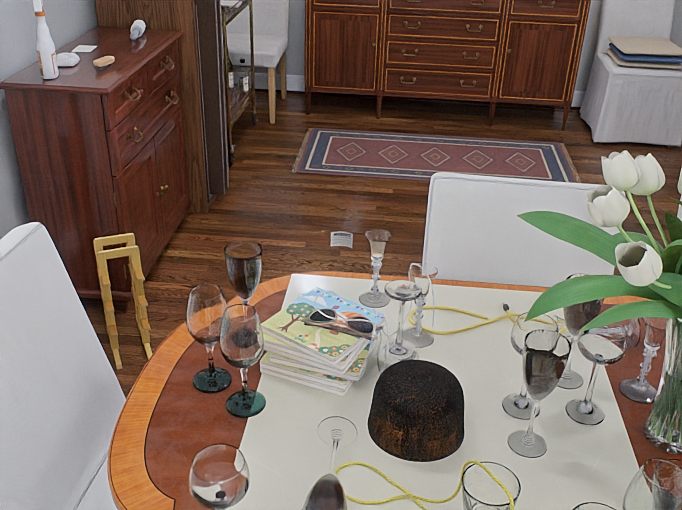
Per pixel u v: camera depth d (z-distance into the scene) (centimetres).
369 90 504.4
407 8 475.7
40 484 141.6
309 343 140.7
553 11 468.1
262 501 119.9
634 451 132.3
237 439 132.1
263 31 515.6
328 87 506.1
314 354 139.5
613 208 111.7
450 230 184.1
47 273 152.9
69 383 154.5
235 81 560.0
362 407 140.4
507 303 173.4
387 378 130.9
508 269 184.3
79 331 160.9
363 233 365.1
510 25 474.7
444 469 127.1
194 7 330.4
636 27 493.8
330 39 489.8
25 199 289.6
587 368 152.8
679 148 480.6
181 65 342.1
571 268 182.3
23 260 146.5
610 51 486.1
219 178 383.9
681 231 124.1
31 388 143.1
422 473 126.2
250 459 127.9
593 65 508.9
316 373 143.5
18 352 141.0
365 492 122.2
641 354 157.7
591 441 134.1
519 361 154.2
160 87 310.8
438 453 128.5
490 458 129.7
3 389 135.7
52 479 145.2
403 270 335.0
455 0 470.5
